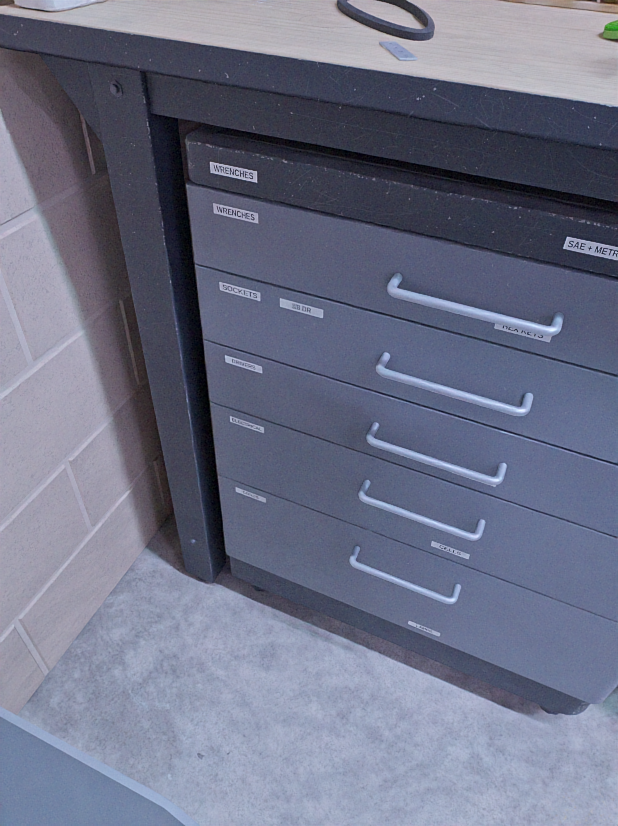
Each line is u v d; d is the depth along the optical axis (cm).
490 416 73.1
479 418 73.9
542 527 81.1
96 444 110.1
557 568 84.9
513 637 99.3
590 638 91.5
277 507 103.6
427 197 59.5
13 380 87.2
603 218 55.3
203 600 131.0
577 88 48.6
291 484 97.8
